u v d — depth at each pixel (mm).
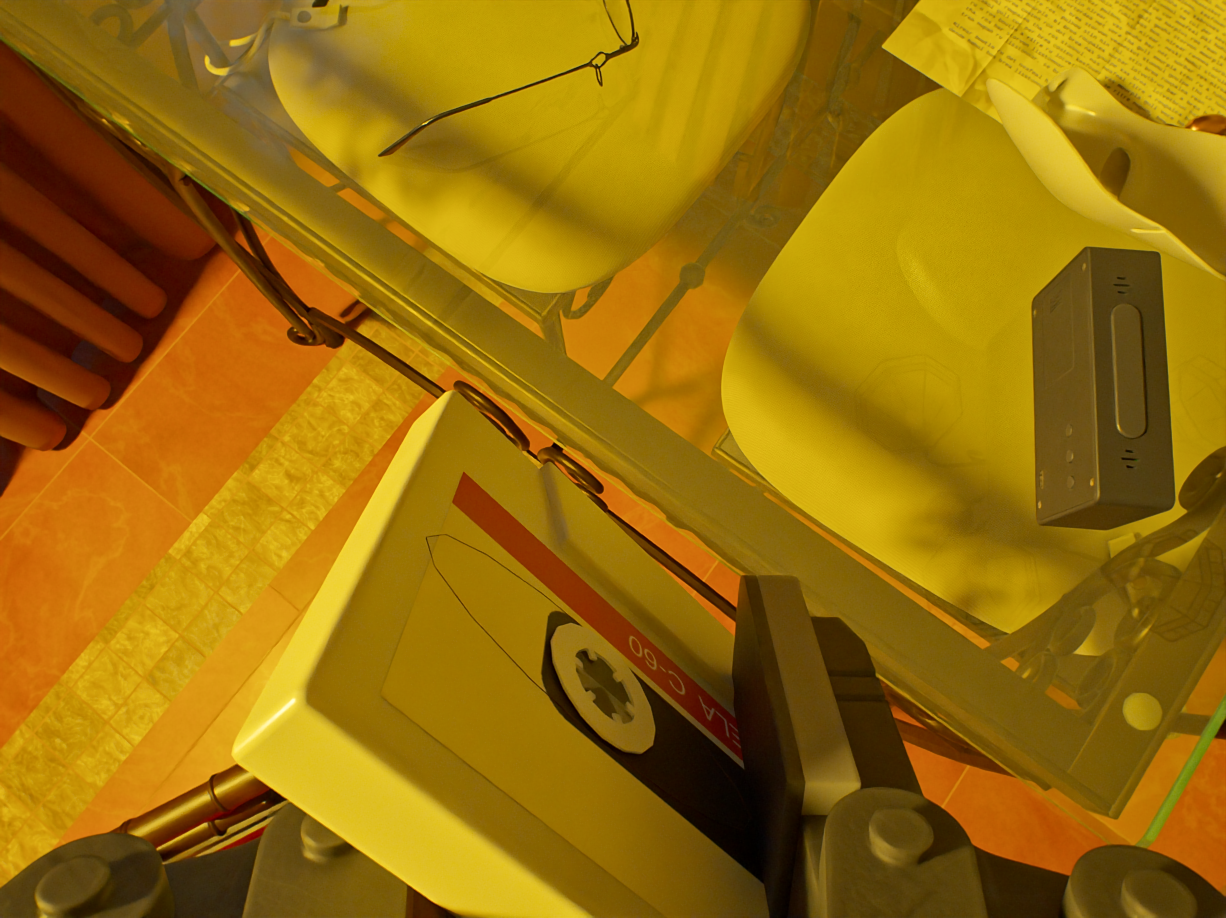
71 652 1178
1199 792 1104
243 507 1219
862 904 68
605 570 112
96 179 1062
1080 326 405
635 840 80
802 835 82
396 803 64
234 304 1290
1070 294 418
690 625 122
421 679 71
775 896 87
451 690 73
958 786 1113
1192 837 1092
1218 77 493
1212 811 1098
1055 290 435
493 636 84
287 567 1198
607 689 94
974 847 79
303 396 1255
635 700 97
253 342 1276
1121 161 482
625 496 1210
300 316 1201
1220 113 488
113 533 1215
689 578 965
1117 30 502
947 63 499
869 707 96
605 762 85
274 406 1252
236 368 1267
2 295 1101
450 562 87
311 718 61
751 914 87
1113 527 423
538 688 84
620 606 113
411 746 65
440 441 104
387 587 76
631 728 92
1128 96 492
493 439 116
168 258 1310
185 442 1243
